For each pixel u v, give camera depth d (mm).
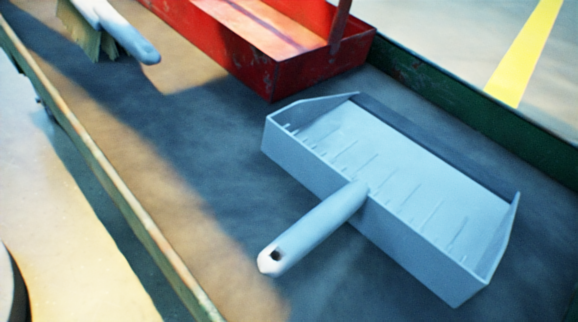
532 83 1145
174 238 299
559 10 1875
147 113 404
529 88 1114
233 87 472
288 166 373
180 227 308
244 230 318
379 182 388
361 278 305
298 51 575
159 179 341
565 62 1338
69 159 586
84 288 447
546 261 358
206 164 365
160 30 544
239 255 299
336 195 295
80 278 454
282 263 237
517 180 443
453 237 351
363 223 331
